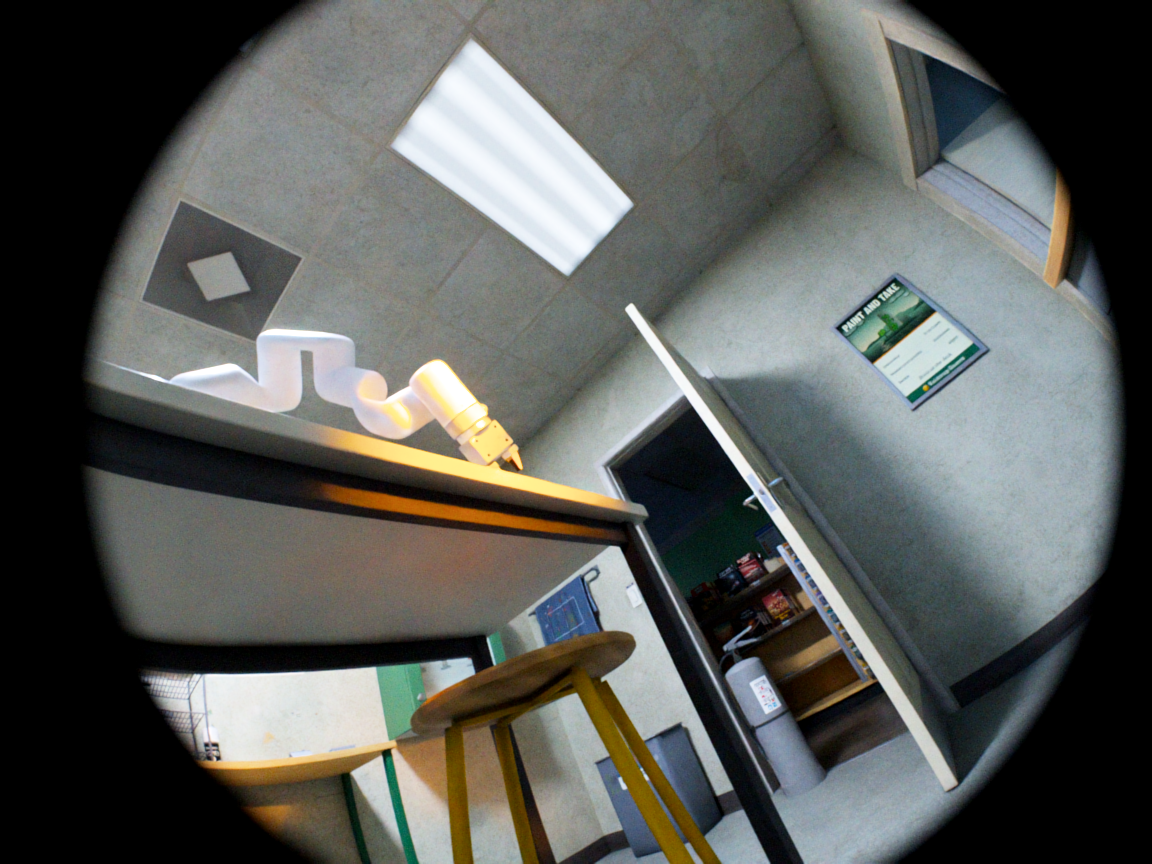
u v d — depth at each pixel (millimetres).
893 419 2122
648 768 604
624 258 2734
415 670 2052
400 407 790
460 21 1553
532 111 1927
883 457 2108
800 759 1857
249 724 1600
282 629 713
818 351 2437
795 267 2645
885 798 1219
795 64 2167
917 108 1848
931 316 2110
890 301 2252
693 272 3037
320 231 1939
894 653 1533
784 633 4019
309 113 1581
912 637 1836
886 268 2311
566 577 1027
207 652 654
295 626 722
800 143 2564
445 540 699
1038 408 1744
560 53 1780
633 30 1804
